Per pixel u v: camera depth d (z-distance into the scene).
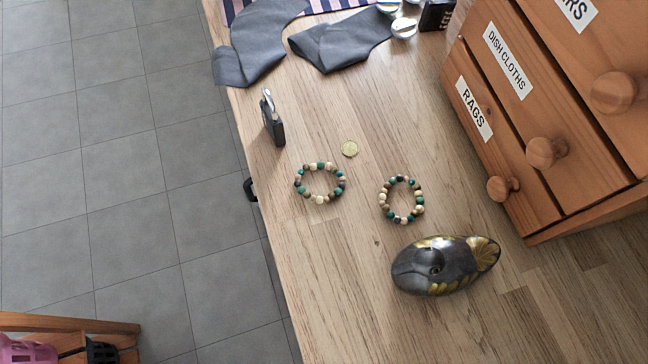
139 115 1.601
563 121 0.366
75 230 1.394
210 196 1.463
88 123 1.578
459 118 0.552
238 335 1.266
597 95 0.288
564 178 0.384
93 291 1.309
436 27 0.633
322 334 0.442
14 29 1.770
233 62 0.597
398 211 0.507
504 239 0.496
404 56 0.616
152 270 1.344
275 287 1.333
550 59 0.368
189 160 1.523
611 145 0.330
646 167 0.298
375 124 0.562
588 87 0.330
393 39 0.630
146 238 1.390
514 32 0.400
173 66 1.711
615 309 0.464
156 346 1.245
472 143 0.535
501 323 0.453
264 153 0.536
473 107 0.509
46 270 1.333
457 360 0.436
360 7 0.657
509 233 0.499
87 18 1.811
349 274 0.471
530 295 0.468
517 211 0.474
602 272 0.482
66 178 1.476
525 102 0.410
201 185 1.481
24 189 1.452
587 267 0.484
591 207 0.374
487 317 0.456
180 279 1.334
